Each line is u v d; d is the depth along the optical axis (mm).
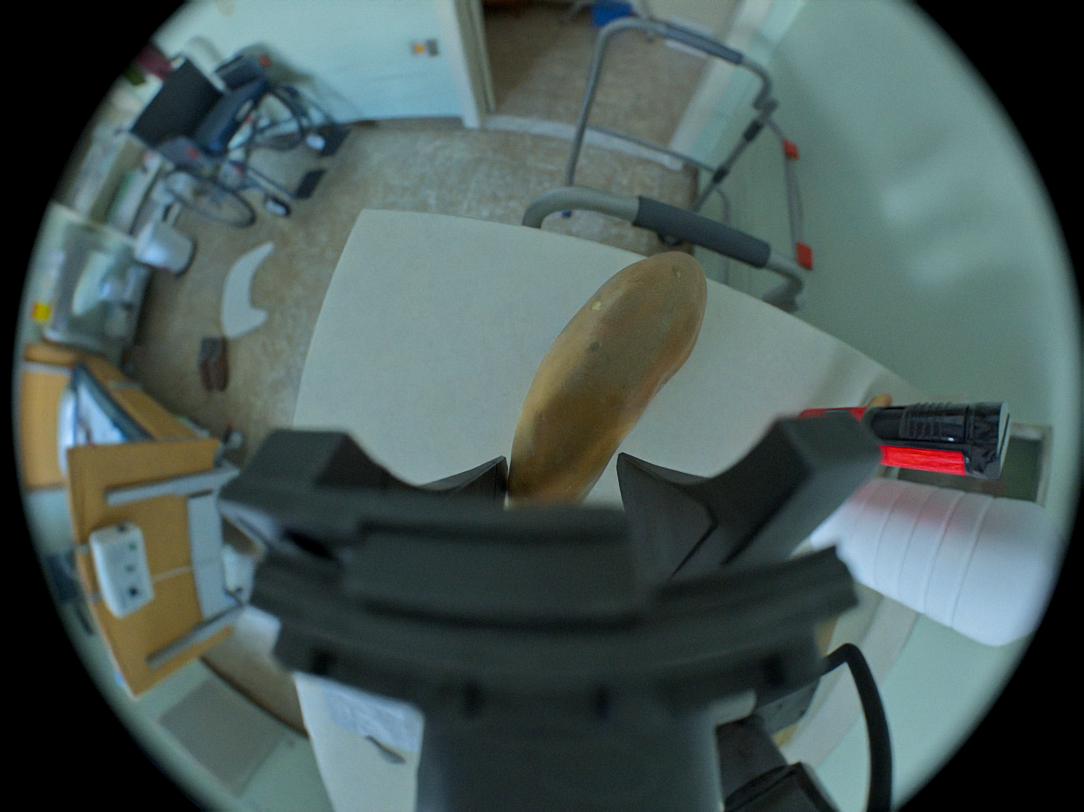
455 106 997
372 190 1097
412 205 1096
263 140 1054
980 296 115
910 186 183
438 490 72
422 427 170
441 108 1010
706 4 896
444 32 600
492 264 175
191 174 552
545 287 175
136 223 739
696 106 766
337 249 1081
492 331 174
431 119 1074
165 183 513
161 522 502
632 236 1109
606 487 171
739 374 176
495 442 171
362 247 174
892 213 226
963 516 62
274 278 1069
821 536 156
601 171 1122
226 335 1050
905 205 200
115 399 591
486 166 1111
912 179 176
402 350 172
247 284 1042
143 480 445
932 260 174
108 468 313
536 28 1181
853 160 279
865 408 122
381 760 153
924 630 109
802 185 428
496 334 174
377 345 172
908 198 192
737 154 544
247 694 910
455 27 581
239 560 999
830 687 165
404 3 456
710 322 177
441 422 171
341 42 567
